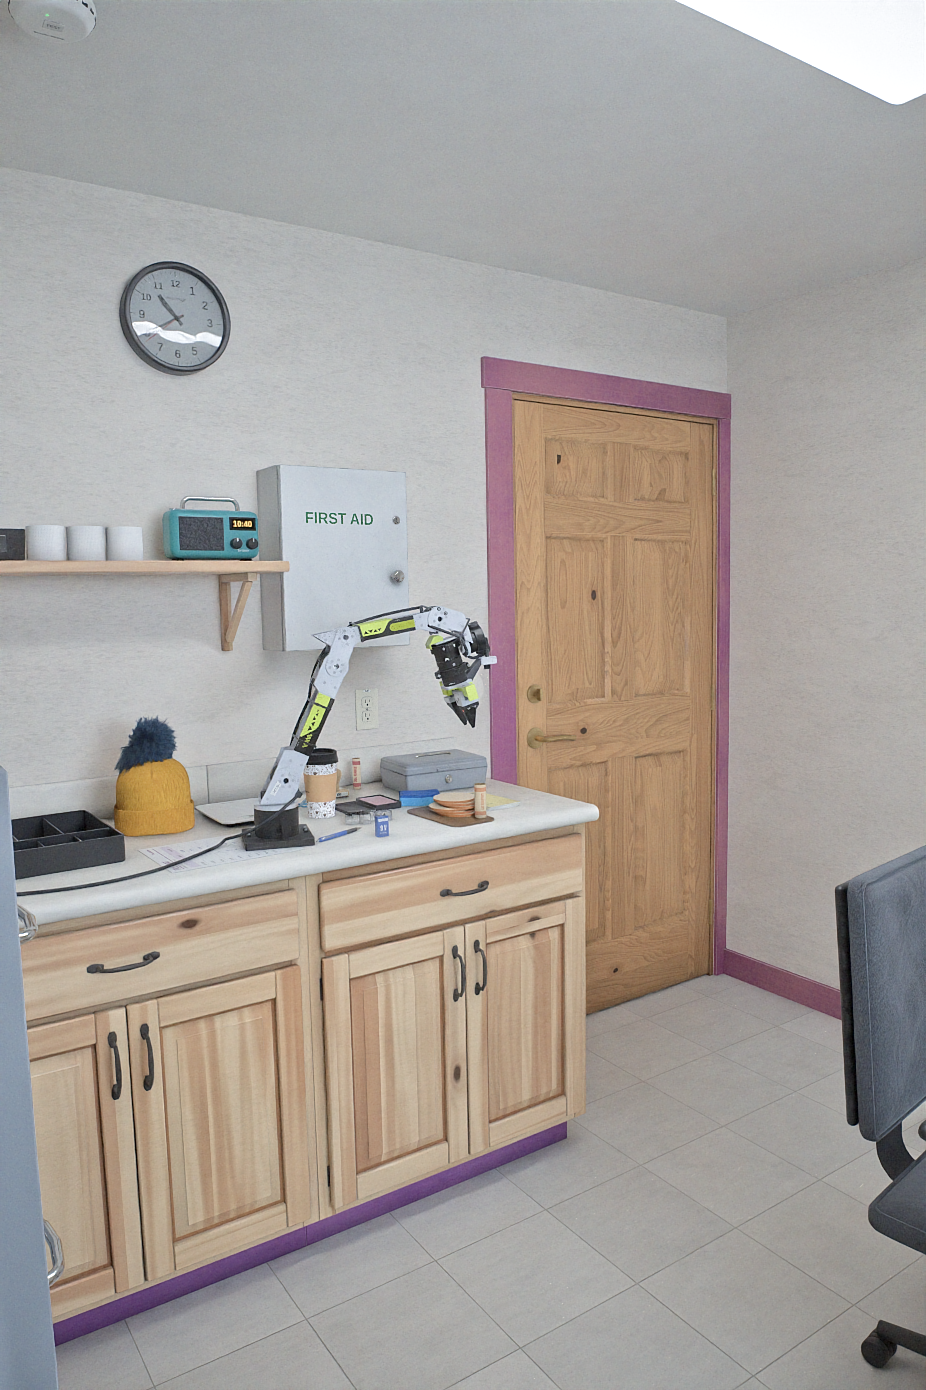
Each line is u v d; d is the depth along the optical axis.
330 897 1.971
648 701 3.303
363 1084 2.053
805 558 3.188
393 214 2.420
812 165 2.163
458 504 2.813
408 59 1.708
